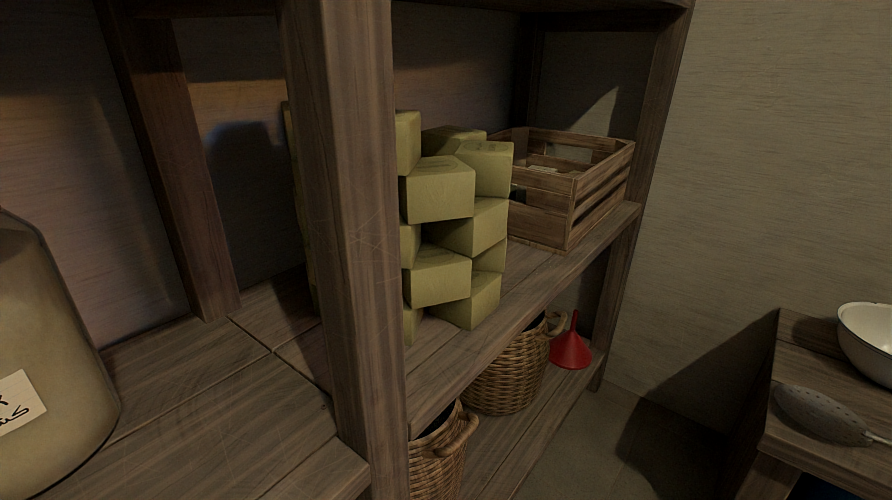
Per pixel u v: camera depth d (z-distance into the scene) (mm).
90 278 422
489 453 752
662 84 735
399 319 296
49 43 351
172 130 387
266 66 498
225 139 486
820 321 751
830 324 743
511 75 927
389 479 352
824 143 679
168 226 430
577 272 607
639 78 813
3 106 341
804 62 661
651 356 1002
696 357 935
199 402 369
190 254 433
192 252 434
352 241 238
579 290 1063
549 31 834
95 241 416
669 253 892
